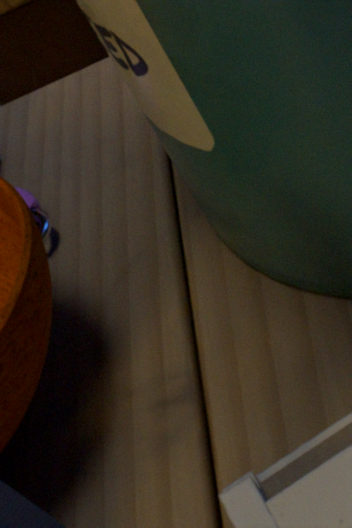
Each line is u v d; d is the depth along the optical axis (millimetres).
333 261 326
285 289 349
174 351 349
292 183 312
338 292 335
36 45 641
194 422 326
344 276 328
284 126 299
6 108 496
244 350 338
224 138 314
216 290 361
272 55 285
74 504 321
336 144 297
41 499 327
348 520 190
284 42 282
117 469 324
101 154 442
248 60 289
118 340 362
